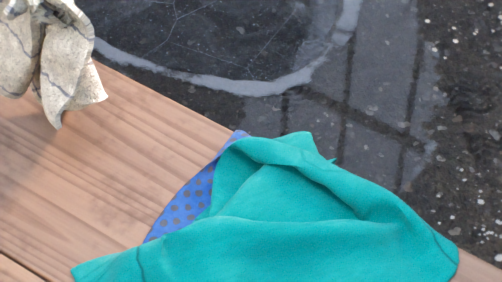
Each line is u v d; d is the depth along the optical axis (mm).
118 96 897
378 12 2084
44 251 802
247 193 804
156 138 870
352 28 2052
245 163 842
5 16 818
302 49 2022
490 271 794
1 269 792
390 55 2014
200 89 1959
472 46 2030
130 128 876
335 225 777
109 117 883
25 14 806
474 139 1892
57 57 791
